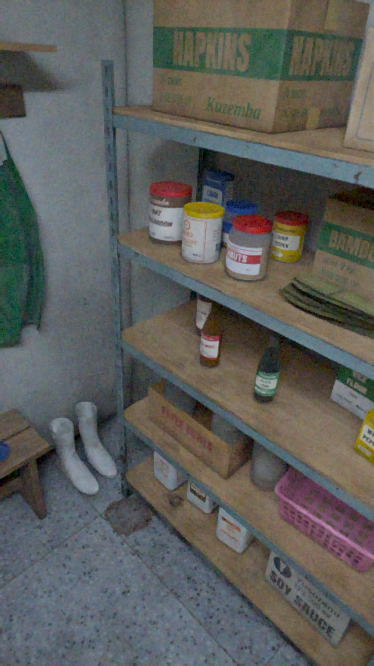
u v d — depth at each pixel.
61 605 1.715
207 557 1.777
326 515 1.503
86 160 1.802
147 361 1.565
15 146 1.579
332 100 1.086
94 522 2.020
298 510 1.376
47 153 1.673
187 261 1.311
